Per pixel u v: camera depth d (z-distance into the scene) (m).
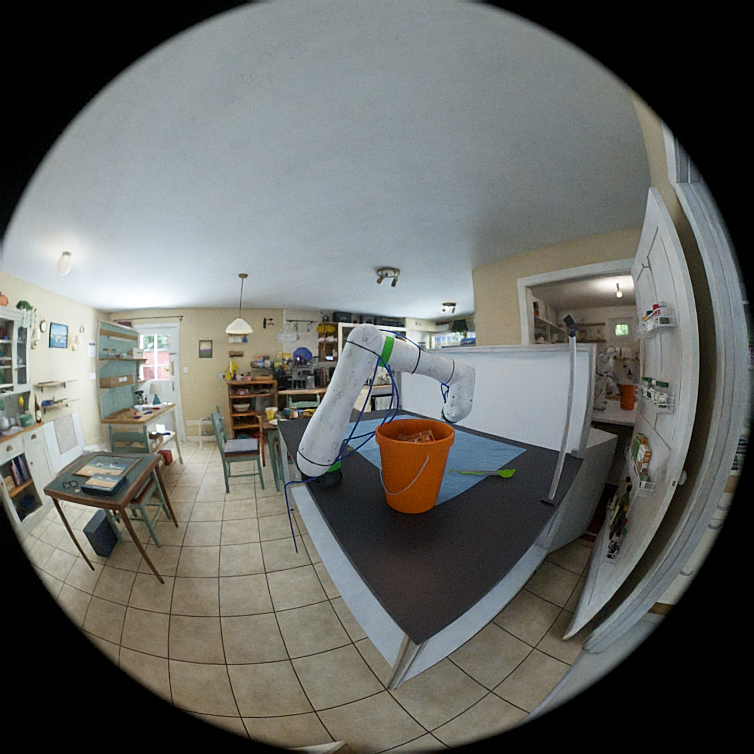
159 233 0.964
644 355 0.657
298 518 1.660
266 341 3.704
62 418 0.977
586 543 0.829
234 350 3.446
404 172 0.830
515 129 0.412
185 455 2.521
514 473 0.804
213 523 1.364
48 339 0.766
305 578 1.012
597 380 1.631
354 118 0.501
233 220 1.110
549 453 0.921
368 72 0.280
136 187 0.482
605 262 0.859
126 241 0.858
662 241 0.222
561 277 1.207
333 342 3.965
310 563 1.154
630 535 0.324
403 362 0.817
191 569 0.813
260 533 1.388
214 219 1.042
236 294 2.706
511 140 0.480
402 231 1.428
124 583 0.380
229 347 3.402
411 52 0.180
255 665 0.314
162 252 1.214
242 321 2.061
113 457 0.883
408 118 0.492
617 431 1.884
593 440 0.950
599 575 0.396
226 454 1.902
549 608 0.489
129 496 0.641
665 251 0.224
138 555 0.676
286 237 1.452
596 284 1.638
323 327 4.010
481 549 0.429
